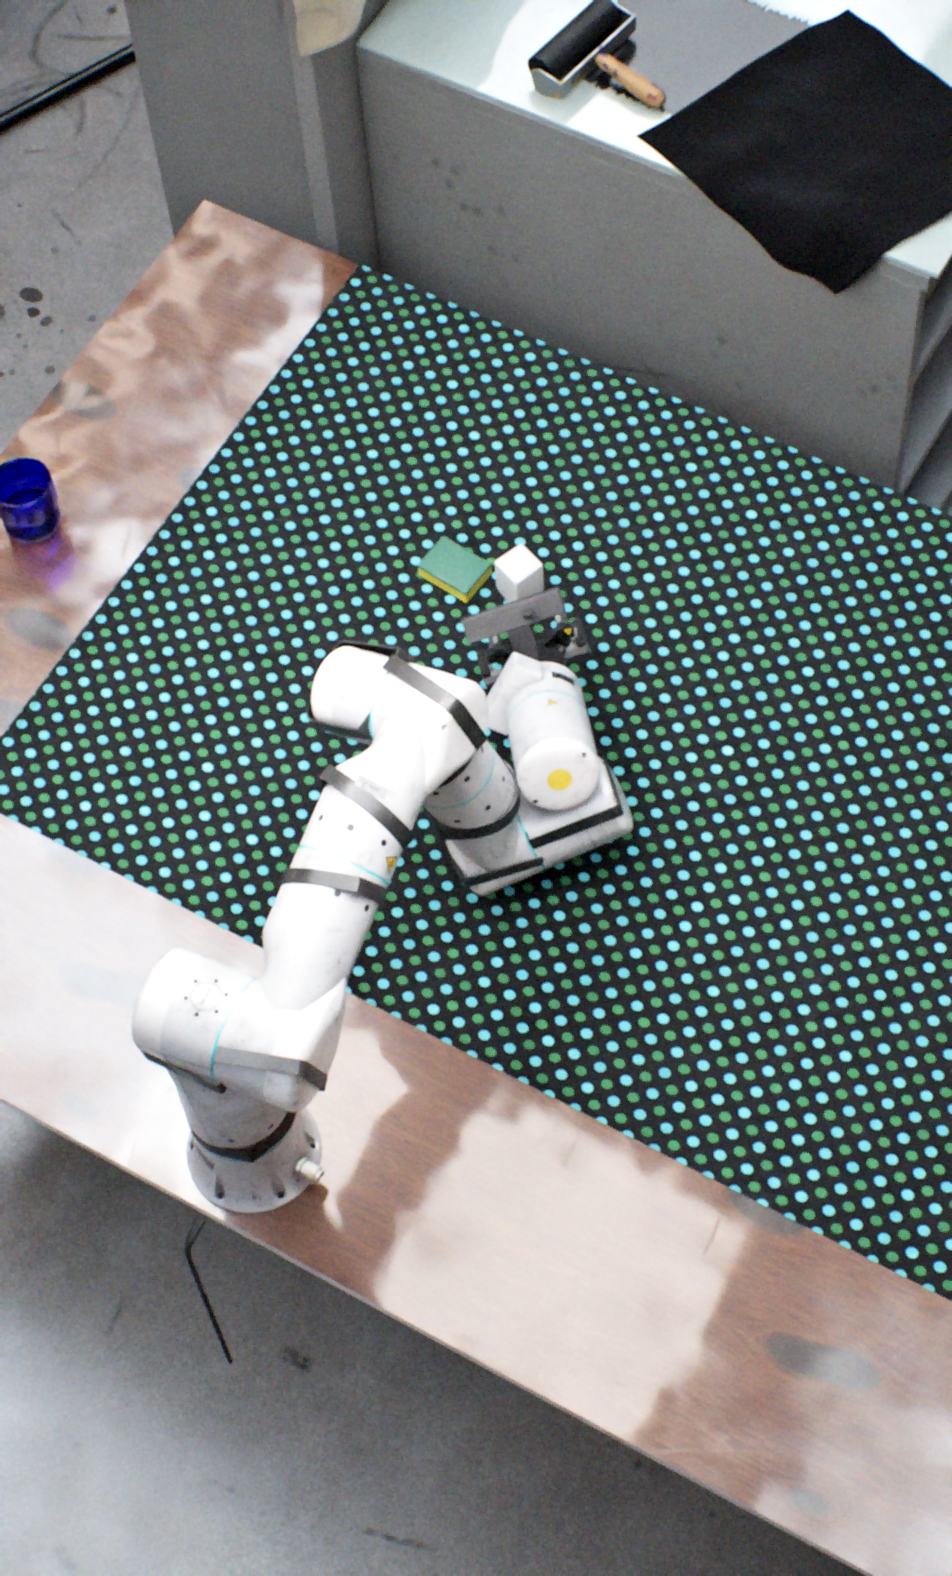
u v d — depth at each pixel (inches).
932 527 147.12
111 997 136.03
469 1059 133.51
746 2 158.01
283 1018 116.58
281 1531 152.30
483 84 155.91
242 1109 121.81
